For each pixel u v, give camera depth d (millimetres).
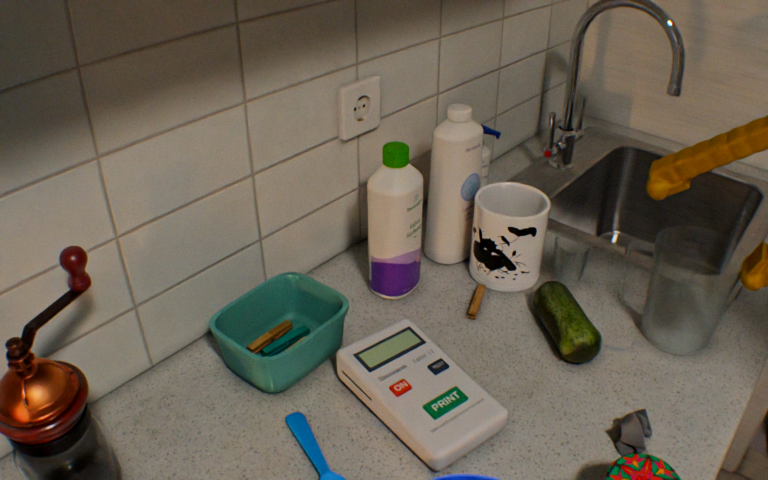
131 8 601
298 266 948
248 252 857
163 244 741
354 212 1007
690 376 766
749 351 800
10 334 618
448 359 745
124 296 721
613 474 563
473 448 676
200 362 802
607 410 725
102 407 729
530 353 814
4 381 525
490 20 1114
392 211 834
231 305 792
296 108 831
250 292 816
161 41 642
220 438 695
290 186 875
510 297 917
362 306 902
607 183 1401
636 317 872
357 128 924
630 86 1431
